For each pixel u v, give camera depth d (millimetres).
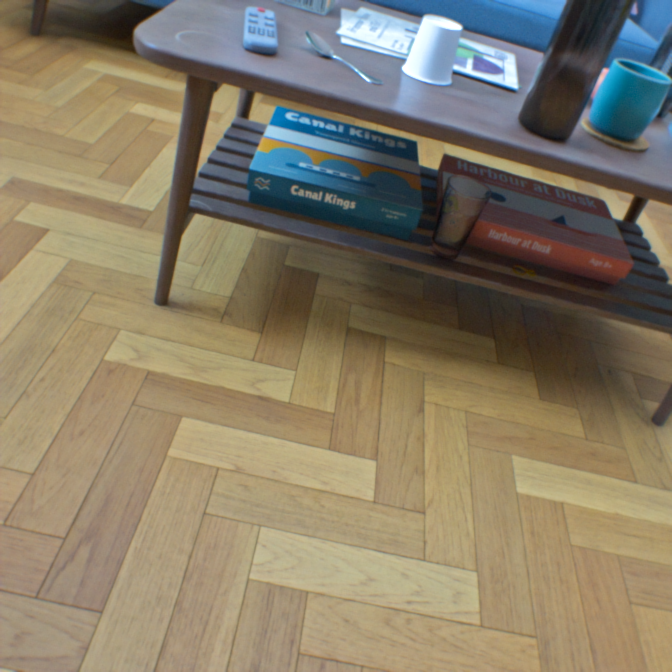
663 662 722
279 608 668
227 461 799
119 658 594
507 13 1537
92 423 794
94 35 1856
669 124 985
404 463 866
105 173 1266
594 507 884
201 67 713
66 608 617
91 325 927
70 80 1571
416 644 673
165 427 817
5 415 772
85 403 816
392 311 1132
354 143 1092
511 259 1034
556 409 1030
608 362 1170
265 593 678
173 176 861
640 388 1131
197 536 711
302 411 895
